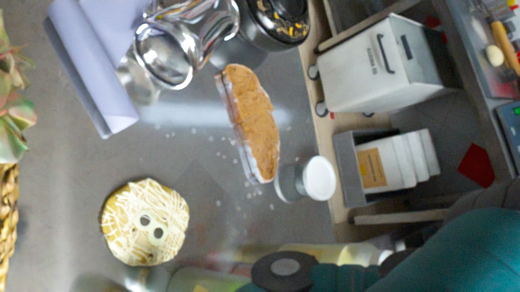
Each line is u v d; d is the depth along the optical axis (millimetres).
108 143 406
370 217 1609
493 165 1203
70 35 402
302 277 60
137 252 349
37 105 381
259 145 505
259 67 588
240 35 595
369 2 2325
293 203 508
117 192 375
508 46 1575
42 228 330
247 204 467
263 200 483
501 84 1367
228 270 412
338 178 1814
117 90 400
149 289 356
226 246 425
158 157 432
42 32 419
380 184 1650
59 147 375
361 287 54
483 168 1748
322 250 400
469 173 1807
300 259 66
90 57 400
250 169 495
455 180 1866
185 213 396
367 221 1618
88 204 365
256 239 451
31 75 391
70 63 423
